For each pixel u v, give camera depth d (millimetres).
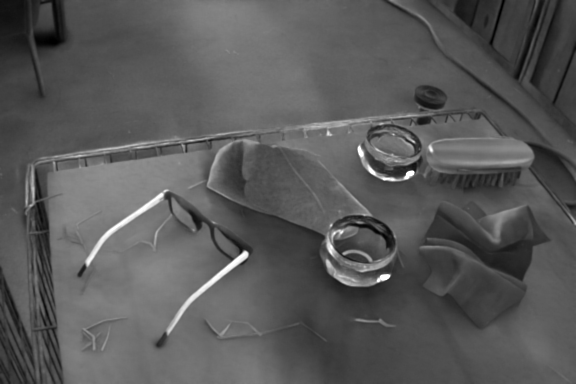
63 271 672
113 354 602
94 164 1997
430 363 632
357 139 908
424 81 2600
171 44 2624
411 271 727
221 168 807
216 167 807
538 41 2505
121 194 774
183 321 643
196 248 720
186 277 687
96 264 686
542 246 780
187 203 712
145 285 672
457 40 2948
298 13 2963
